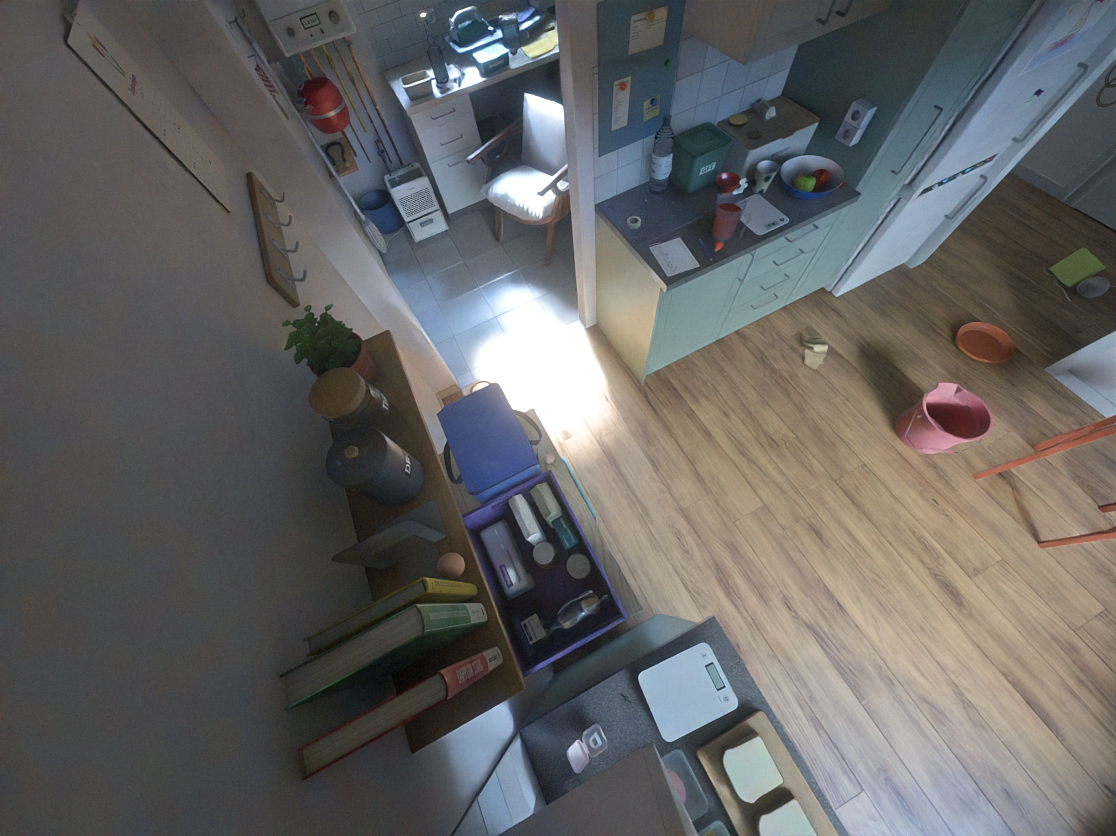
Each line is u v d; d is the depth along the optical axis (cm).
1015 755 155.1
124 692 29.3
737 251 165.8
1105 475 195.3
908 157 167.4
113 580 32.1
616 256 192.4
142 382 44.0
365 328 156.3
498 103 322.2
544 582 132.4
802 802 89.7
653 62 146.4
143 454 40.0
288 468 62.8
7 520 27.6
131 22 84.4
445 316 287.1
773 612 185.5
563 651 104.3
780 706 170.1
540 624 120.4
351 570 66.0
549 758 99.5
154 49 89.4
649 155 179.4
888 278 260.5
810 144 183.6
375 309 179.9
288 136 117.0
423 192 292.8
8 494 28.3
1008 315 239.4
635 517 211.2
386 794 49.4
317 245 146.0
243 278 78.6
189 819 29.3
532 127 264.2
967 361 229.4
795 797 89.3
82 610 29.2
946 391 201.4
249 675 39.6
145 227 57.1
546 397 248.9
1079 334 229.2
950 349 233.8
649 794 43.3
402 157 322.0
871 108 152.5
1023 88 157.2
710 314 208.5
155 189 64.0
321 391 67.5
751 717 97.4
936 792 153.1
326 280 135.5
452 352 272.2
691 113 171.7
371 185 328.2
